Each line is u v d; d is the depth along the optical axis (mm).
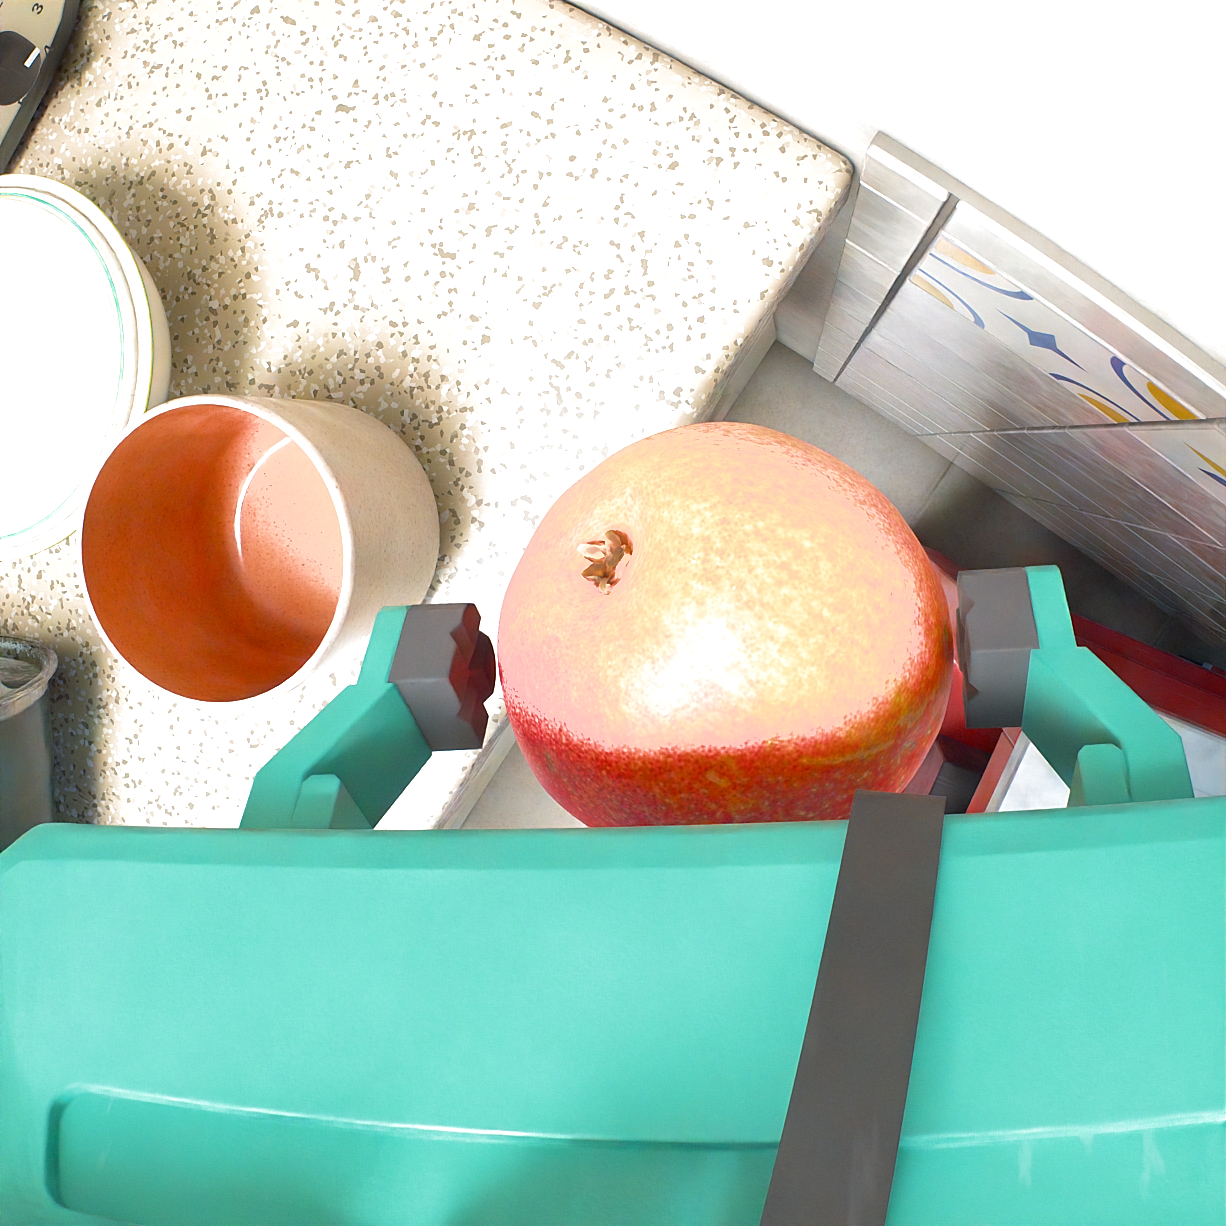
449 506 350
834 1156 94
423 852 136
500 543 349
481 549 350
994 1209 98
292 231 343
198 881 138
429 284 340
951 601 757
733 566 151
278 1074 119
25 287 285
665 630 153
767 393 1208
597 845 132
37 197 288
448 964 125
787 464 162
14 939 135
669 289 330
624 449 175
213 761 375
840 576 153
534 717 168
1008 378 478
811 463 164
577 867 130
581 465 342
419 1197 109
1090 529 880
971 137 243
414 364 344
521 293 337
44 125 349
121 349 291
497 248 335
